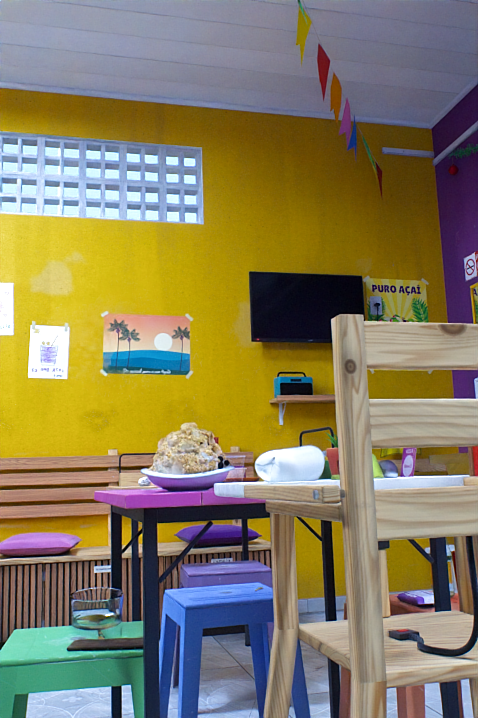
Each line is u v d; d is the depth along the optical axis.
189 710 1.781
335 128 4.656
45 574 3.355
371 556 0.755
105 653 1.362
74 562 3.394
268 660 2.157
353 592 0.752
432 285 4.627
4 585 3.303
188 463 1.338
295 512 0.928
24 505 3.796
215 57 3.982
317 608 4.073
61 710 2.454
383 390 4.414
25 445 3.850
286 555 1.017
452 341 0.832
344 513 0.777
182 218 4.324
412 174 4.736
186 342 4.164
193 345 4.172
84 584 3.388
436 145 4.769
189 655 1.814
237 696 2.544
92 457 3.885
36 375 3.927
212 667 2.945
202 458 1.347
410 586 4.236
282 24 3.710
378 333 0.810
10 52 3.872
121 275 4.141
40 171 4.164
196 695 1.794
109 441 3.961
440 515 0.790
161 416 4.055
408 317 4.543
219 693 2.587
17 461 3.789
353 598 0.752
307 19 2.985
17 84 4.158
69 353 3.992
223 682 2.726
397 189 4.689
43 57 3.928
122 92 4.307
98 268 4.115
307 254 4.450
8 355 3.910
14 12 3.545
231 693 2.582
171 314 4.173
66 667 1.342
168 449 1.370
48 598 3.339
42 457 3.823
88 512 3.830
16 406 3.874
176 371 4.120
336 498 0.756
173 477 1.321
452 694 1.401
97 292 4.090
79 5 3.510
